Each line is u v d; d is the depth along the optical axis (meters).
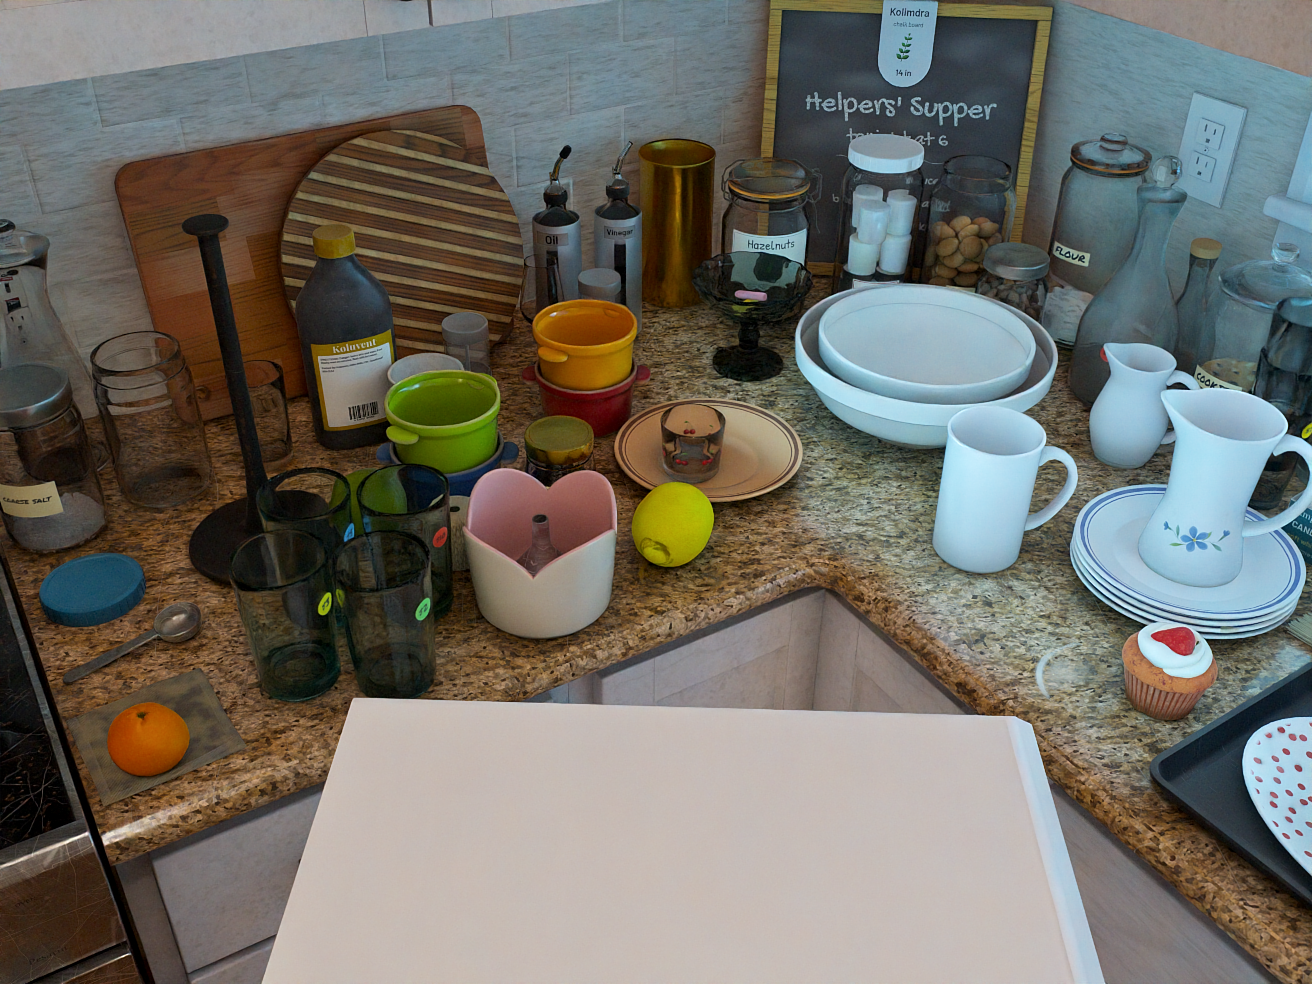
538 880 0.657
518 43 1.528
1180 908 1.014
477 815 0.691
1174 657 1.063
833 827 0.688
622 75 1.623
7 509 1.230
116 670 1.132
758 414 1.452
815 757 0.729
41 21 0.974
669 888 0.654
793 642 1.344
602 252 1.578
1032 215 1.784
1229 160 1.494
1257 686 1.133
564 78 1.583
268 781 1.038
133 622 1.184
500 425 1.467
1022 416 1.236
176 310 1.408
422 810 0.694
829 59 1.692
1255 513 1.270
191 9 1.025
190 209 1.387
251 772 1.037
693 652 1.265
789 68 1.701
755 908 0.645
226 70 1.370
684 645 1.254
